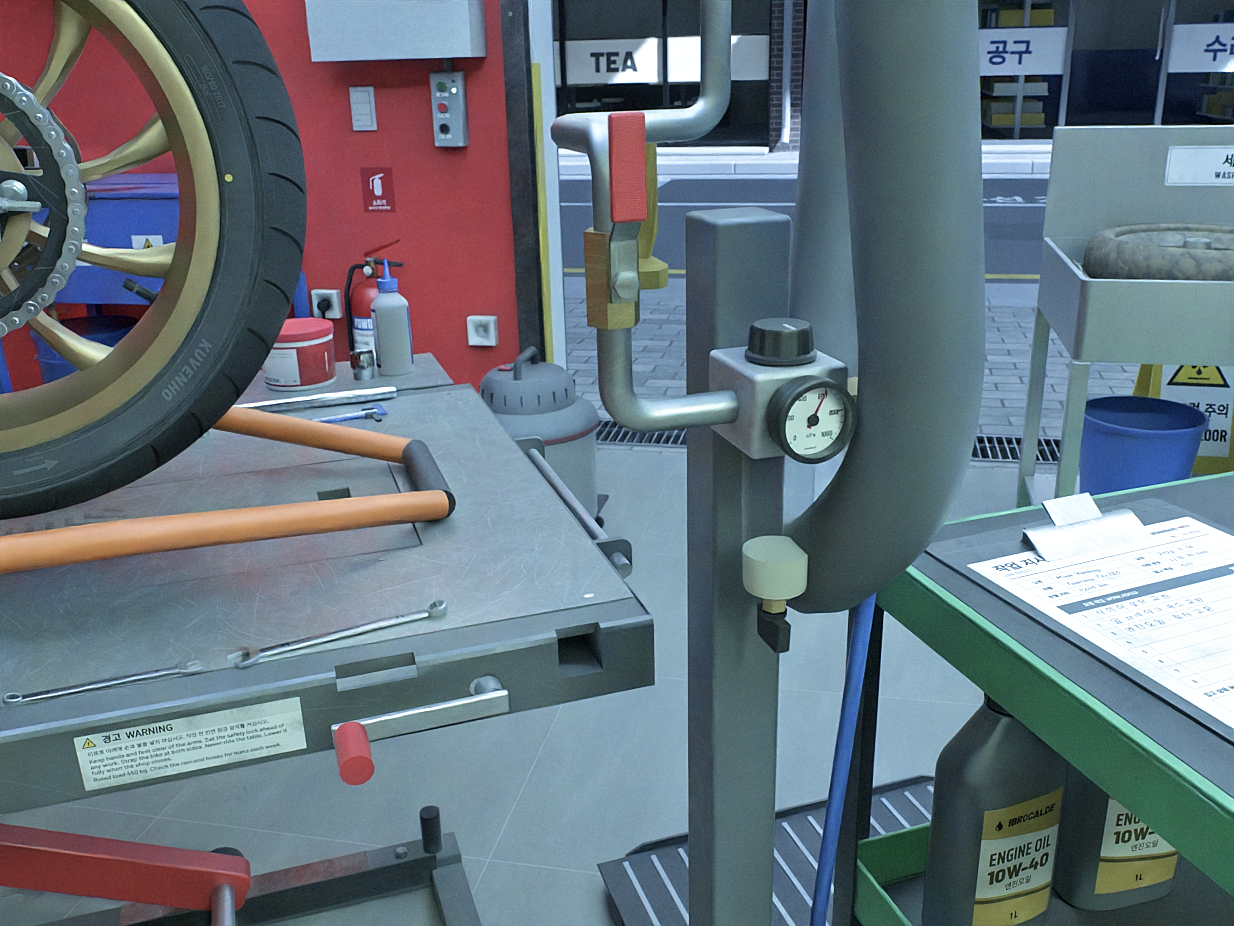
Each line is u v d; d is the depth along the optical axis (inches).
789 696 87.82
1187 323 86.81
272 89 39.13
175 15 36.59
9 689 33.35
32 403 40.68
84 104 132.76
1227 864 21.46
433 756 81.45
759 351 24.74
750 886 32.12
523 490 47.73
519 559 41.16
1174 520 33.83
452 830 73.54
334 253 132.66
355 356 64.33
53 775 31.98
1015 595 29.51
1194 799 22.07
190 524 37.41
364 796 77.18
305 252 133.39
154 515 46.16
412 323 133.66
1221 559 31.19
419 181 127.46
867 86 20.81
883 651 94.00
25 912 67.15
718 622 28.80
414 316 133.30
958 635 29.32
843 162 33.01
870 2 20.12
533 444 55.88
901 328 22.34
